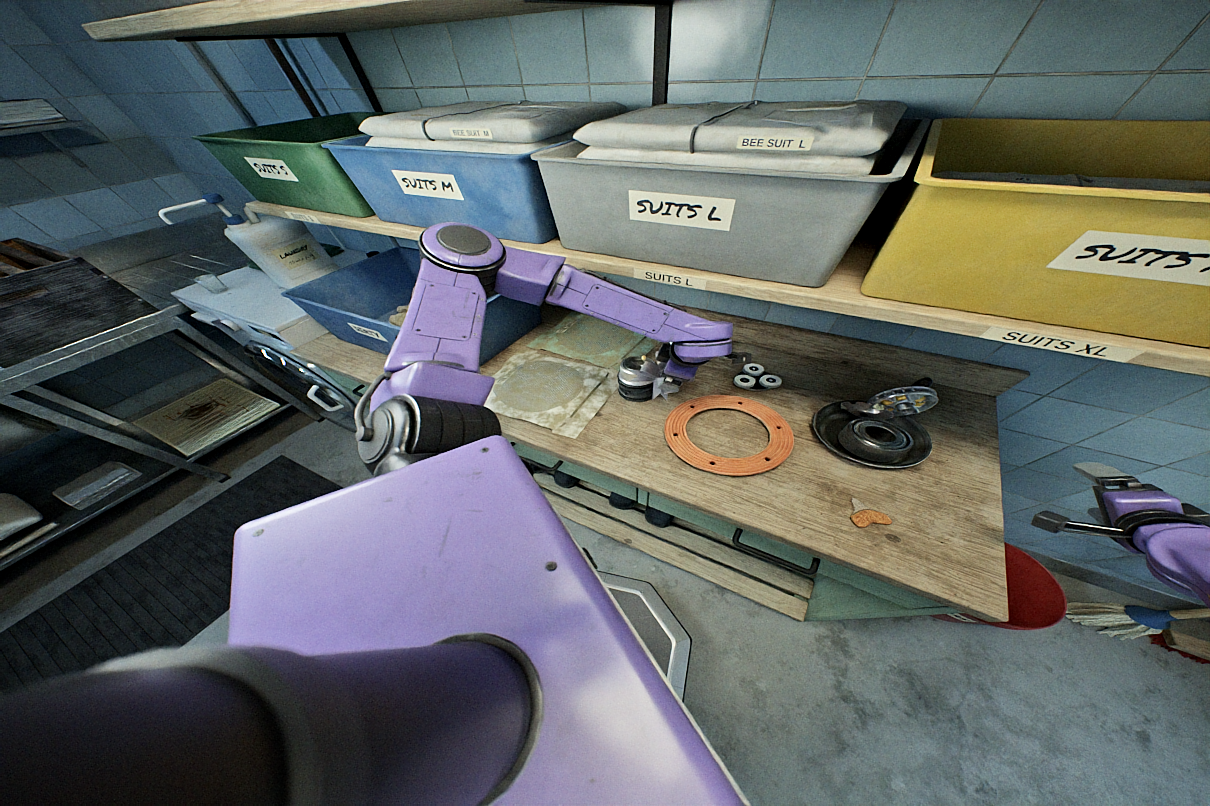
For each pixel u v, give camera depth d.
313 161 0.663
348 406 1.487
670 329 0.513
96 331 1.214
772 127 0.402
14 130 1.180
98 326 1.213
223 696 0.053
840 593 0.998
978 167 0.544
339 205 0.746
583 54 0.656
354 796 0.055
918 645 1.163
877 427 0.729
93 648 1.263
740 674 1.131
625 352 0.990
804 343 0.935
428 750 0.080
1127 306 0.348
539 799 0.135
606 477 0.831
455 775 0.088
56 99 1.315
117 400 1.778
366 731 0.067
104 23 0.591
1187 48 0.414
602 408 0.864
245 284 1.292
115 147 1.458
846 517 0.645
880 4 0.478
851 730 1.030
